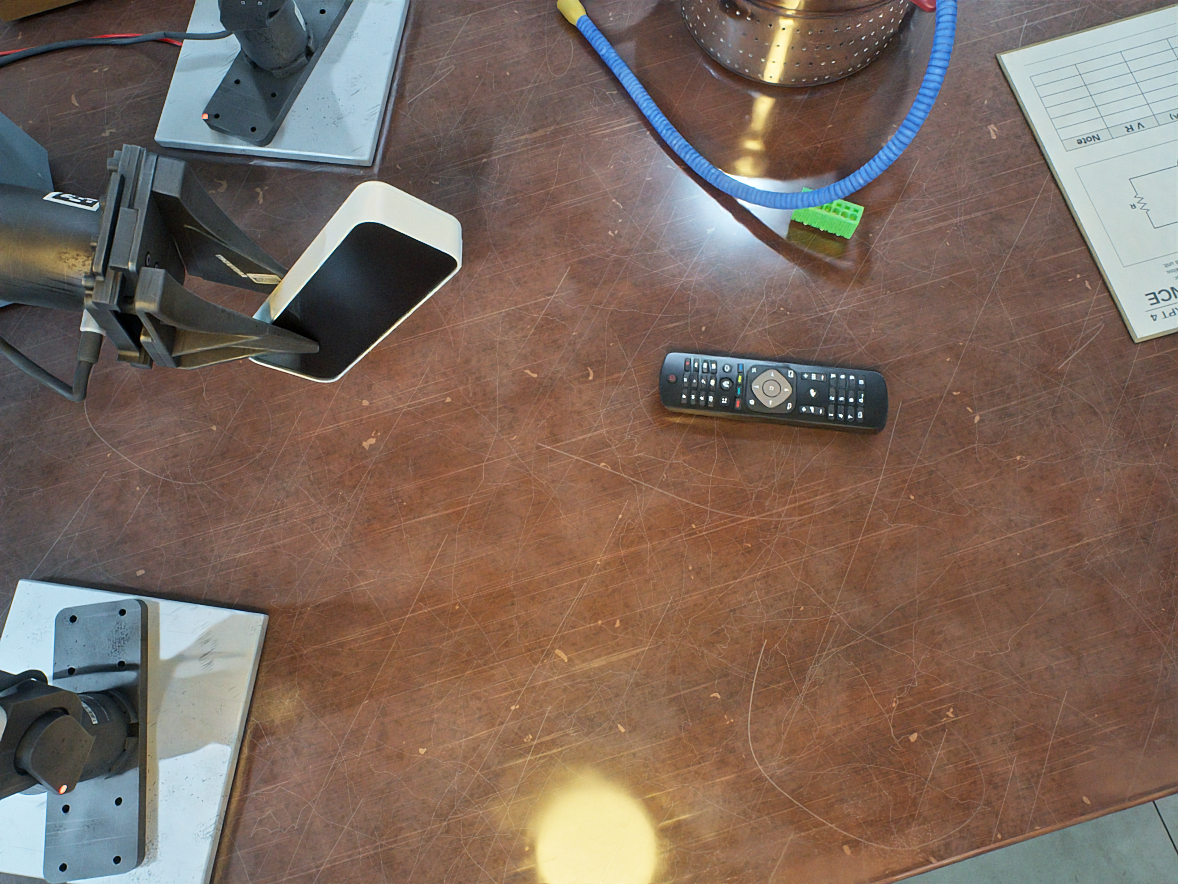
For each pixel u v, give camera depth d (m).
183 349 0.413
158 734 0.586
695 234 0.683
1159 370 0.634
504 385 0.657
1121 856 1.336
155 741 0.585
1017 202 0.676
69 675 0.590
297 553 0.630
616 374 0.654
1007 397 0.634
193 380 0.671
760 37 0.659
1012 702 0.578
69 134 0.738
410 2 0.757
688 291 0.670
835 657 0.591
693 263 0.676
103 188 0.722
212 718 0.587
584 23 0.723
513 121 0.719
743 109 0.711
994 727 0.574
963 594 0.598
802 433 0.635
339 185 0.711
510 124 0.718
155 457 0.655
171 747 0.584
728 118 0.709
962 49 0.716
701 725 0.584
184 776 0.578
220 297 0.689
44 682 0.504
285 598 0.621
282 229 0.703
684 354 0.634
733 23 0.662
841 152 0.696
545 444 0.643
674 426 0.641
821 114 0.706
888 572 0.605
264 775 0.589
